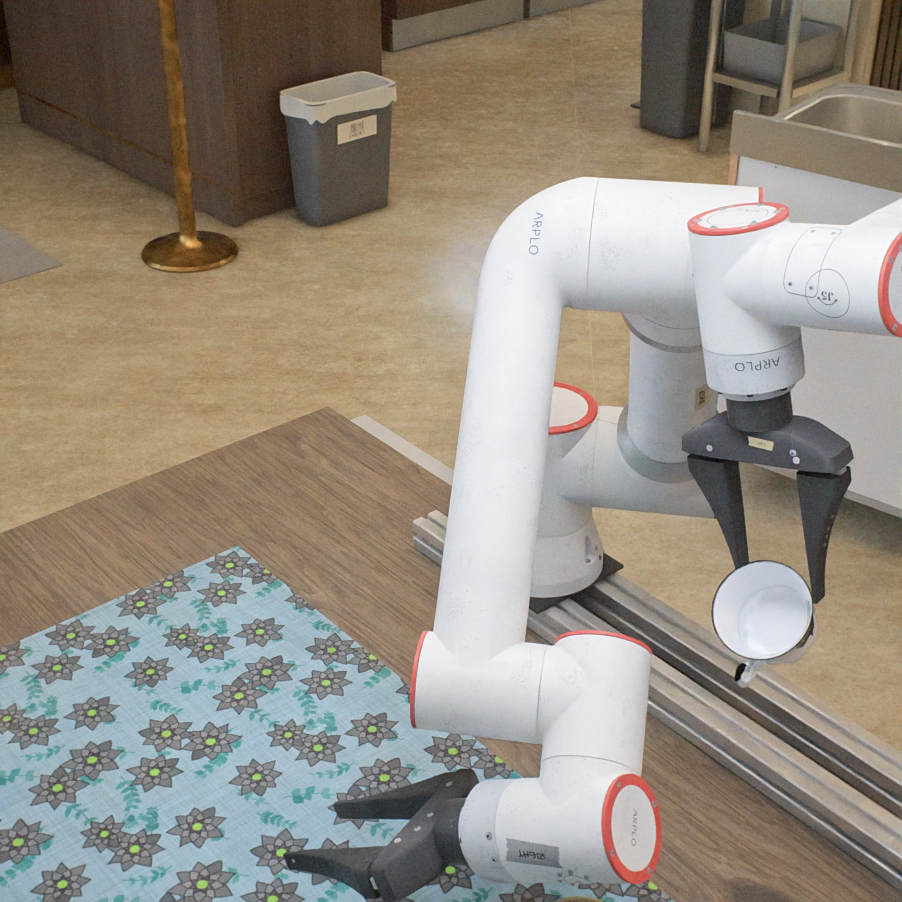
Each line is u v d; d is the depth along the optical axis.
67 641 1.688
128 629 1.706
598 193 1.246
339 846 1.414
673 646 1.636
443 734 1.549
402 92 6.028
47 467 3.478
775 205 1.164
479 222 4.806
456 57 6.466
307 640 1.687
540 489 1.227
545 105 5.874
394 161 5.313
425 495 1.957
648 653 1.178
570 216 1.239
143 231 4.741
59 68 5.315
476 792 1.169
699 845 1.416
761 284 1.112
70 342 4.049
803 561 3.139
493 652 1.165
